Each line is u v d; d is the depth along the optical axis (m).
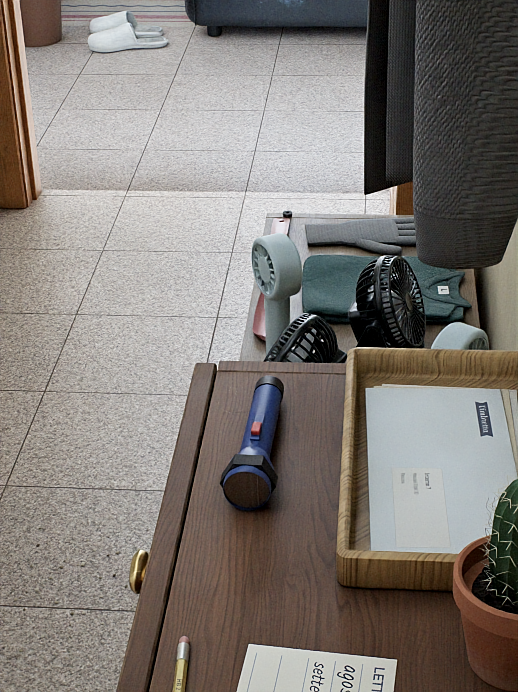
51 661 1.983
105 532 2.243
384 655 0.834
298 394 1.096
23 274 3.064
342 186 3.445
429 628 0.854
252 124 3.837
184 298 2.946
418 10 1.048
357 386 1.091
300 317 1.574
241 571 0.907
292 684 0.814
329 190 3.426
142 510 2.293
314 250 2.051
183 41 4.513
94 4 4.898
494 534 0.776
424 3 1.040
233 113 3.917
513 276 1.622
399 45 1.151
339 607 0.873
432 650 0.837
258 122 3.850
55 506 2.309
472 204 1.127
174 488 0.991
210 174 3.534
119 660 1.982
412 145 1.200
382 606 0.873
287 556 0.919
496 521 0.771
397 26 1.143
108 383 2.649
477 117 1.081
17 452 2.452
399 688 0.810
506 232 1.151
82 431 2.505
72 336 2.814
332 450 1.026
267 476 0.953
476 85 1.066
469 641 0.803
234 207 3.351
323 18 4.425
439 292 1.907
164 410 2.560
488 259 1.163
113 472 2.390
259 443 0.989
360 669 0.823
